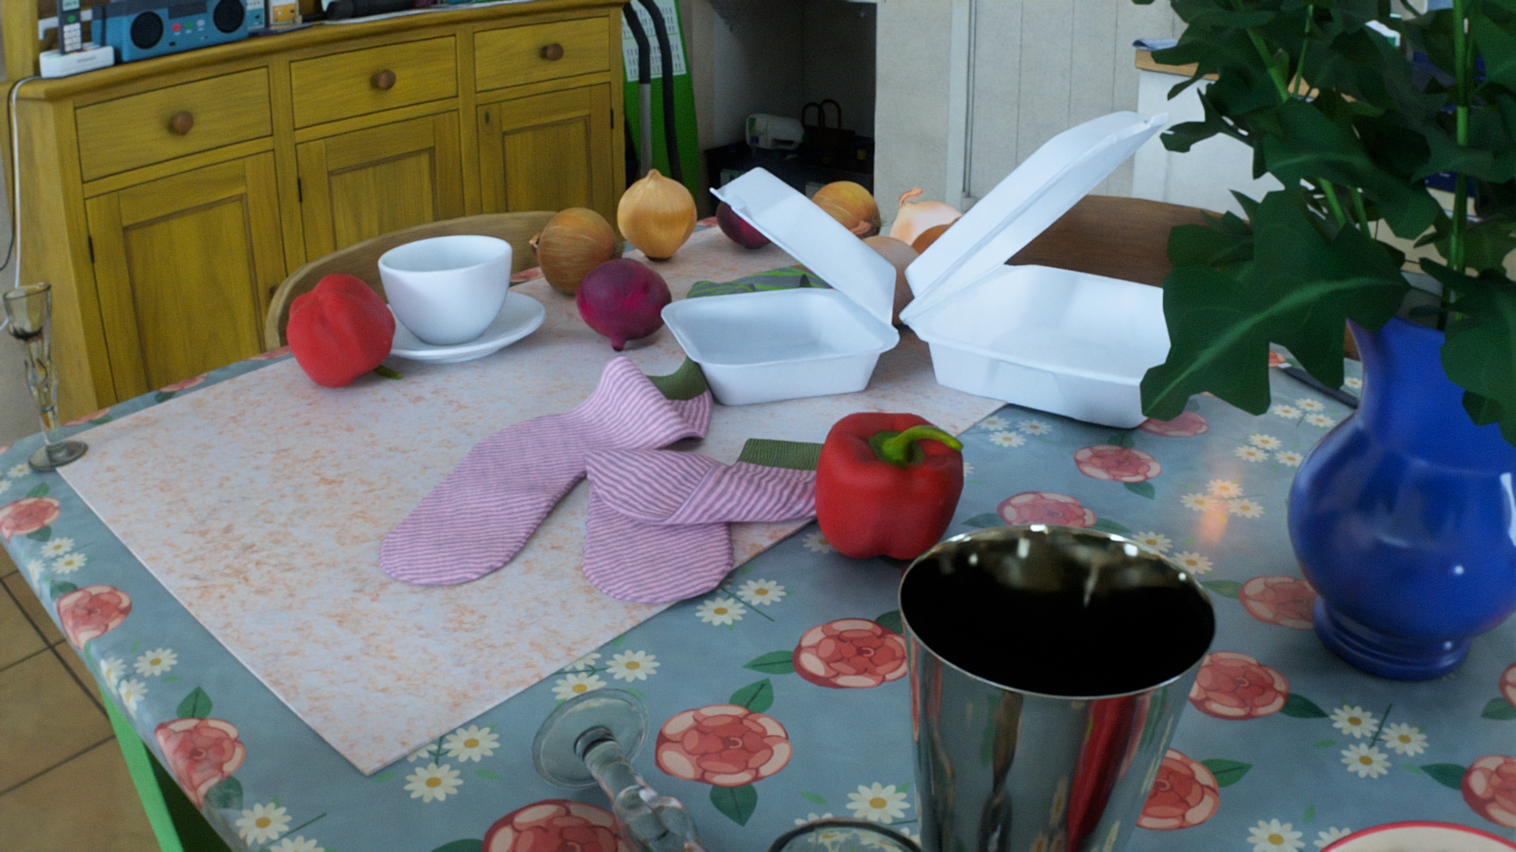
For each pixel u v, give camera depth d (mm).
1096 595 353
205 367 2146
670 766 475
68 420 2123
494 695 513
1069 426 799
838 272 795
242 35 2012
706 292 1010
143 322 2004
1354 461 500
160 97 1901
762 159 4196
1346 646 525
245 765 457
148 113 1890
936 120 3691
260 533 644
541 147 2745
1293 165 389
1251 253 546
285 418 801
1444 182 1828
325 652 537
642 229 1113
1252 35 451
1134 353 920
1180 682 281
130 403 833
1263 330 462
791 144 4367
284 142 2160
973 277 921
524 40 2598
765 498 654
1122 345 932
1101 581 351
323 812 435
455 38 2440
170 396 846
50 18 1982
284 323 1028
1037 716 278
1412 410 471
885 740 491
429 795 450
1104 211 1138
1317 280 455
